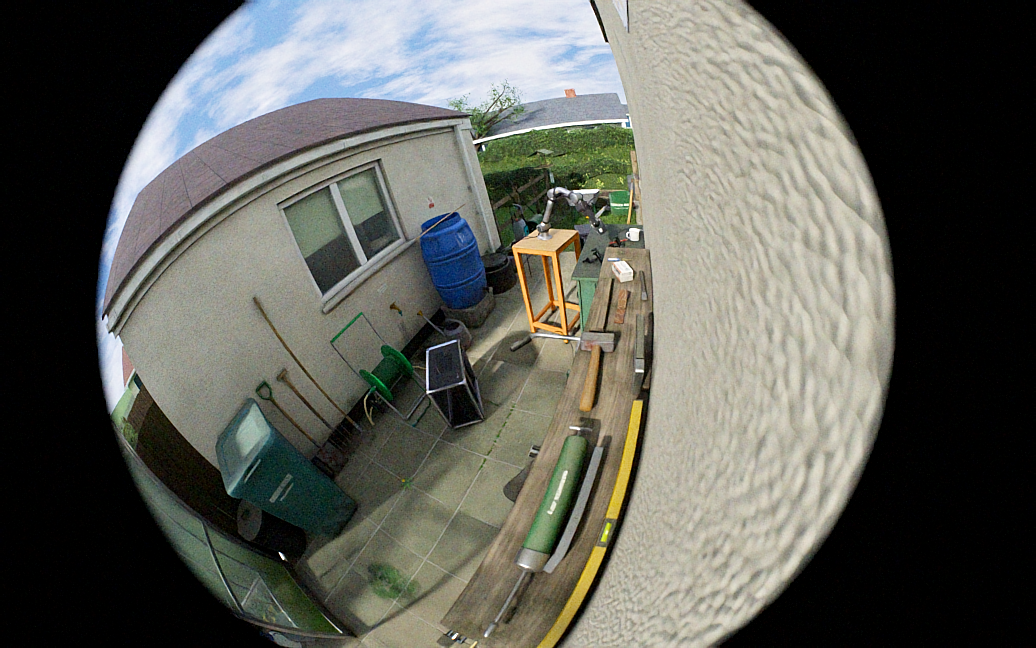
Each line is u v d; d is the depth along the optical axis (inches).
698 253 7.89
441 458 72.22
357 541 49.40
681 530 3.72
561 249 81.06
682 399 8.62
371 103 121.17
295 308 67.58
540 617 8.91
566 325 94.54
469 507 57.74
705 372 6.18
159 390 21.08
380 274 97.56
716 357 5.36
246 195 45.49
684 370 9.25
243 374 50.76
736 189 3.55
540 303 124.32
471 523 53.66
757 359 2.94
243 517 32.47
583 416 23.20
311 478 46.62
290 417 61.68
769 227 2.42
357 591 34.25
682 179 9.21
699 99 3.92
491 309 128.26
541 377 89.63
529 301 100.18
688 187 8.30
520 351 102.39
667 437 9.72
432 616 30.10
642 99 17.42
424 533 52.26
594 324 31.66
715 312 5.82
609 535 12.36
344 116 88.70
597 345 28.41
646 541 6.09
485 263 138.14
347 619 23.92
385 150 88.94
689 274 9.68
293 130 69.42
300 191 63.67
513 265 151.79
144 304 17.67
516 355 101.19
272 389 59.67
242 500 38.20
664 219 18.39
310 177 64.45
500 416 80.79
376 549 47.63
